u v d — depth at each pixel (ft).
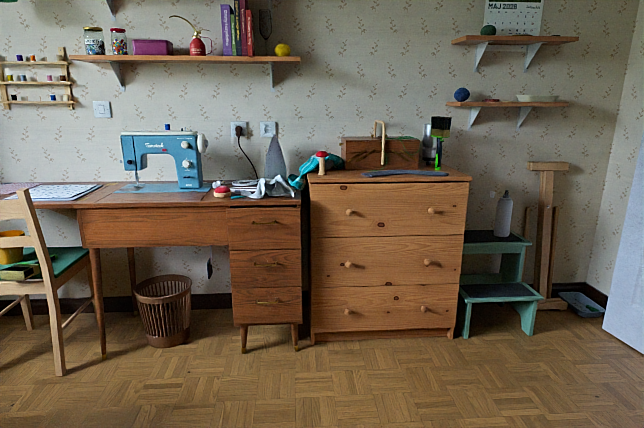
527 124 7.420
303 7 6.633
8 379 5.930
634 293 6.598
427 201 6.167
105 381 5.893
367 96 7.085
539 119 7.411
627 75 7.261
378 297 6.546
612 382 5.893
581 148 7.617
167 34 6.598
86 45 6.188
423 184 6.090
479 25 6.902
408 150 6.612
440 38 6.913
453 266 6.492
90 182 6.968
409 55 6.952
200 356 6.462
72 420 5.185
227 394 5.641
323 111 7.100
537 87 7.253
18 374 6.037
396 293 6.550
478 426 5.103
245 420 5.190
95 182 6.969
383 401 5.518
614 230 7.621
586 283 8.334
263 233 5.887
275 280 6.099
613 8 6.982
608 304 7.062
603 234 7.895
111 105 6.827
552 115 7.409
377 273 6.430
